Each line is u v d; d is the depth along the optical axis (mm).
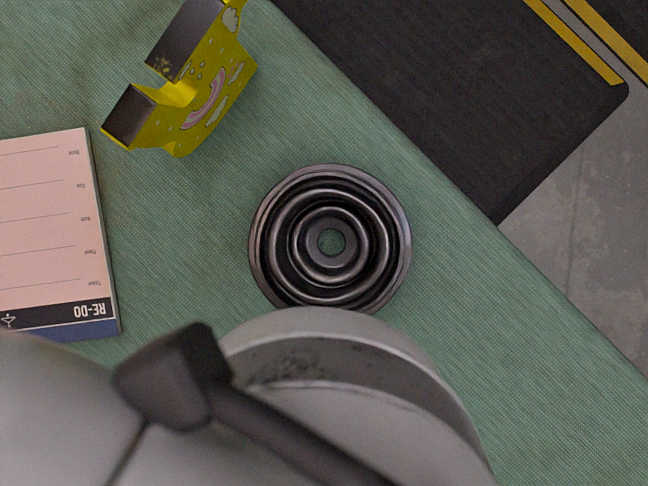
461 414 111
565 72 1190
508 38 1193
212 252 368
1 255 371
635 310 1227
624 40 1177
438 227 356
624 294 1226
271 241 319
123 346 377
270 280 328
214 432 68
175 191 367
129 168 368
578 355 355
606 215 1216
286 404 89
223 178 364
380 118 357
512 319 357
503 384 360
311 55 356
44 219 367
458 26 1199
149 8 359
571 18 1192
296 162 360
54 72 367
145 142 279
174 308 373
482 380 361
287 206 317
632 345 1233
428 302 360
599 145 1207
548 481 363
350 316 160
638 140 1200
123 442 54
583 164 1212
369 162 356
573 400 358
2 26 367
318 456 54
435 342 361
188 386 59
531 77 1195
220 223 366
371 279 316
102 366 68
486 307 357
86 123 368
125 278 374
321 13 1219
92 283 368
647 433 356
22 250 370
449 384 363
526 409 360
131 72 363
